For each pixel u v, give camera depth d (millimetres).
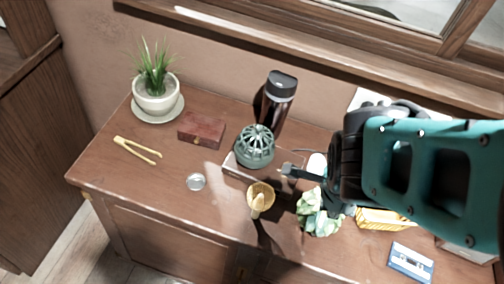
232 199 848
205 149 928
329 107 966
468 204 156
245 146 805
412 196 201
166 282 1430
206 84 1055
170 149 915
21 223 1214
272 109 860
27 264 1325
